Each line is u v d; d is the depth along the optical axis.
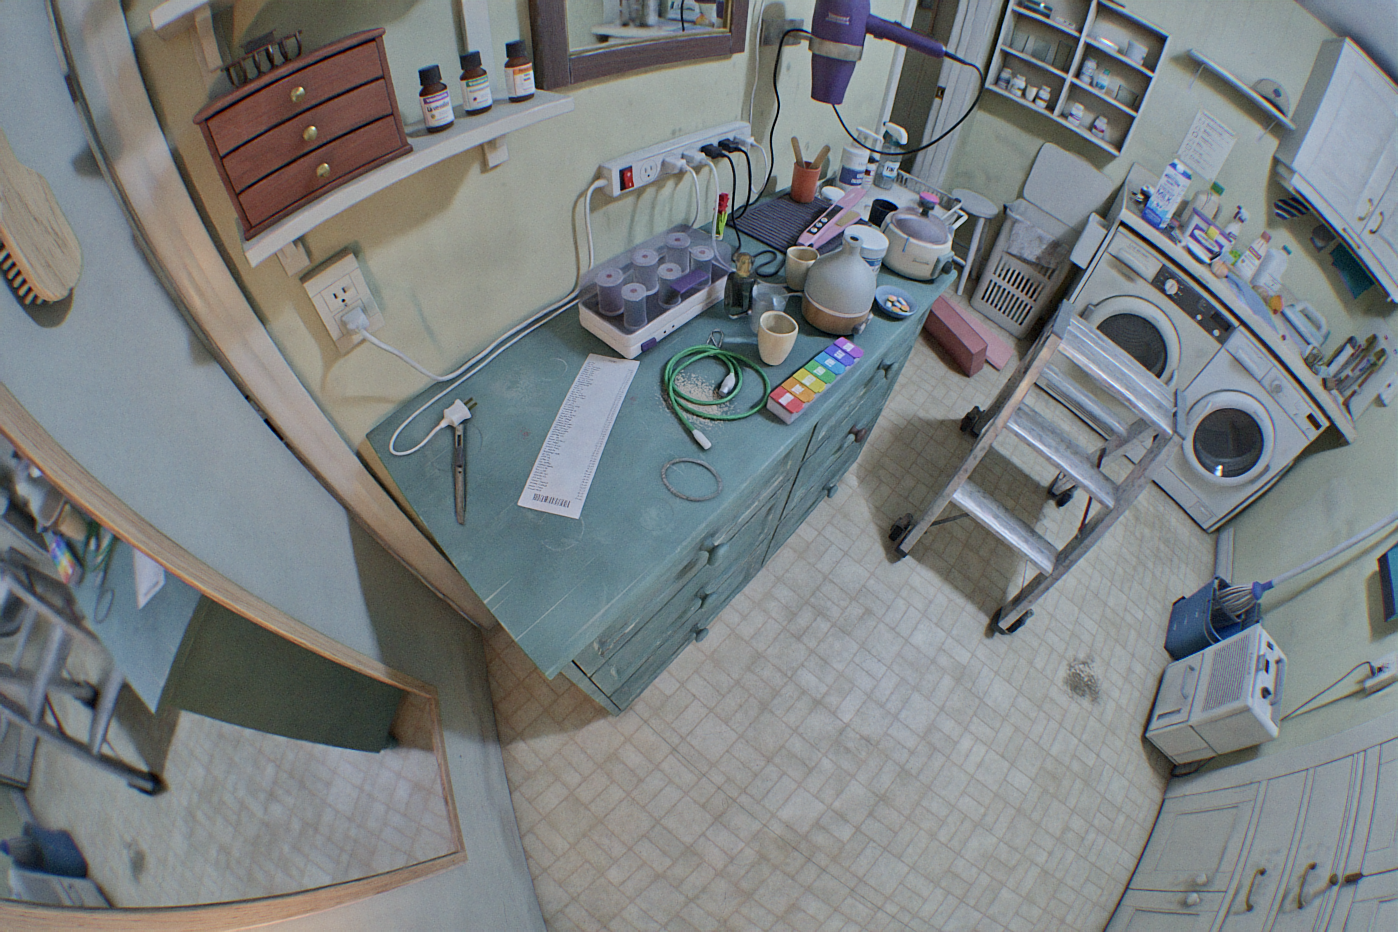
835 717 1.194
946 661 1.277
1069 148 1.574
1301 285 0.982
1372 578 0.495
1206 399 1.278
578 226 0.731
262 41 0.200
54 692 0.107
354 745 0.498
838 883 0.944
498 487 0.592
